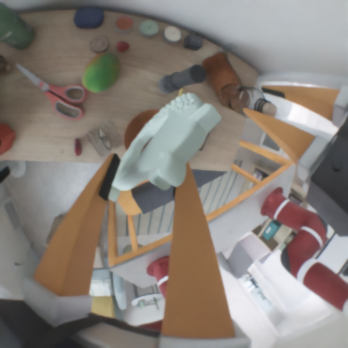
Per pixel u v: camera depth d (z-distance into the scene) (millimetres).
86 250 59
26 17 89
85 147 283
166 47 240
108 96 254
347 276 225
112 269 516
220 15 163
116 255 582
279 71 291
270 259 2671
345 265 256
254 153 1642
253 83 345
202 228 51
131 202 1162
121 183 91
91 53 199
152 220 1543
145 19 194
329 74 160
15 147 211
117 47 198
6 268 595
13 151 212
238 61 300
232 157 446
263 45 210
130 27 188
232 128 394
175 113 85
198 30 238
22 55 132
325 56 122
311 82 228
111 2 144
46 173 927
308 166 70
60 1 102
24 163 798
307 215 483
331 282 179
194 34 239
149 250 555
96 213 71
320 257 367
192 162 400
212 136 384
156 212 1507
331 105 63
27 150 229
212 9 151
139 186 1094
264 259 2106
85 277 54
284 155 1263
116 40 202
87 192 72
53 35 144
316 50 125
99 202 74
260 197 645
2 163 599
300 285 1771
